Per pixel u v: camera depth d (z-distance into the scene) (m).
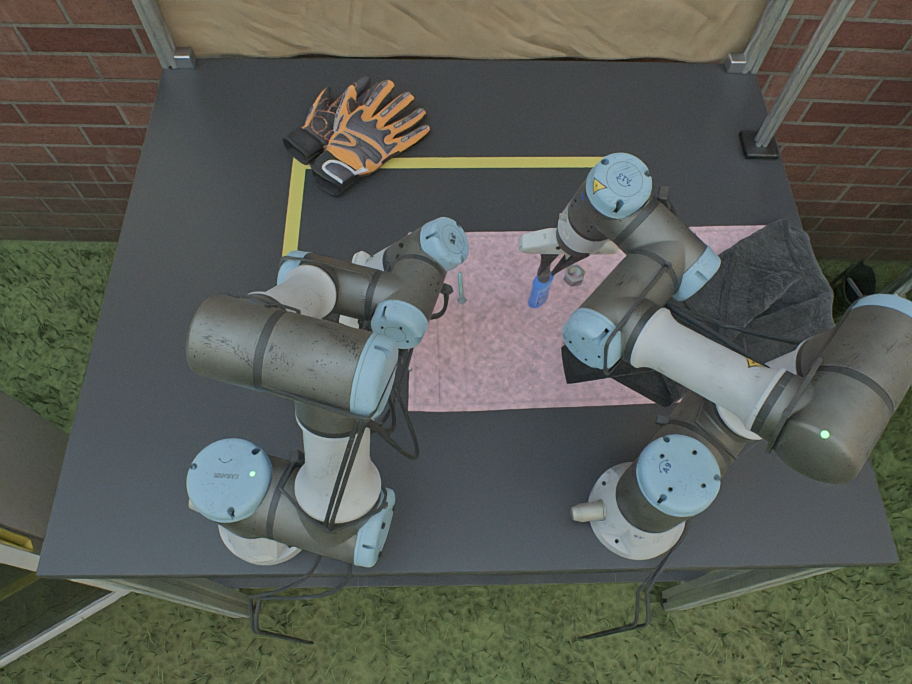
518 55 1.291
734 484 0.935
